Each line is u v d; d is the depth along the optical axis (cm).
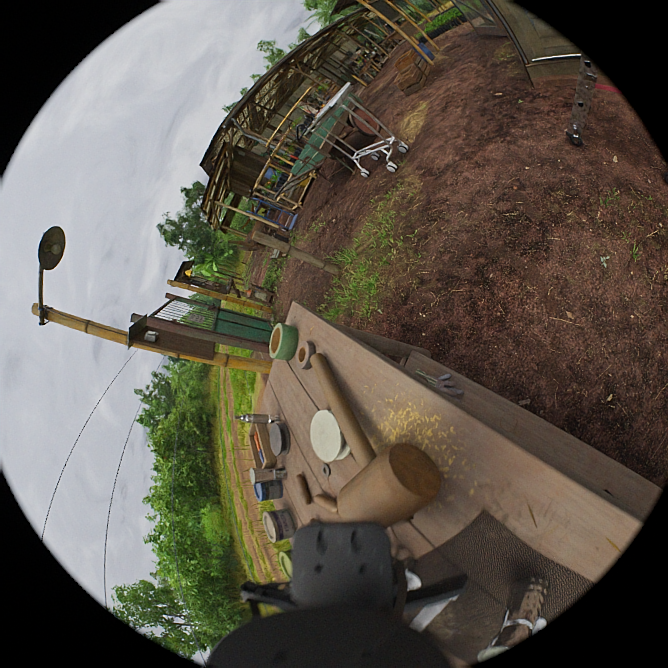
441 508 13.9
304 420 40.0
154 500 401.8
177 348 92.6
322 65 467.3
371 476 15.1
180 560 210.9
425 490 12.6
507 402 48.0
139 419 2141.5
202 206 405.6
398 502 12.1
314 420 32.4
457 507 12.7
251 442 60.0
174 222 1491.9
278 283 373.7
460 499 12.9
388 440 22.7
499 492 10.3
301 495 30.8
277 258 412.0
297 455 39.1
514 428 43.1
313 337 44.8
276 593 5.3
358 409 28.5
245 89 1404.4
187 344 102.6
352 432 22.9
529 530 5.9
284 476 40.3
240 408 451.7
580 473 18.3
